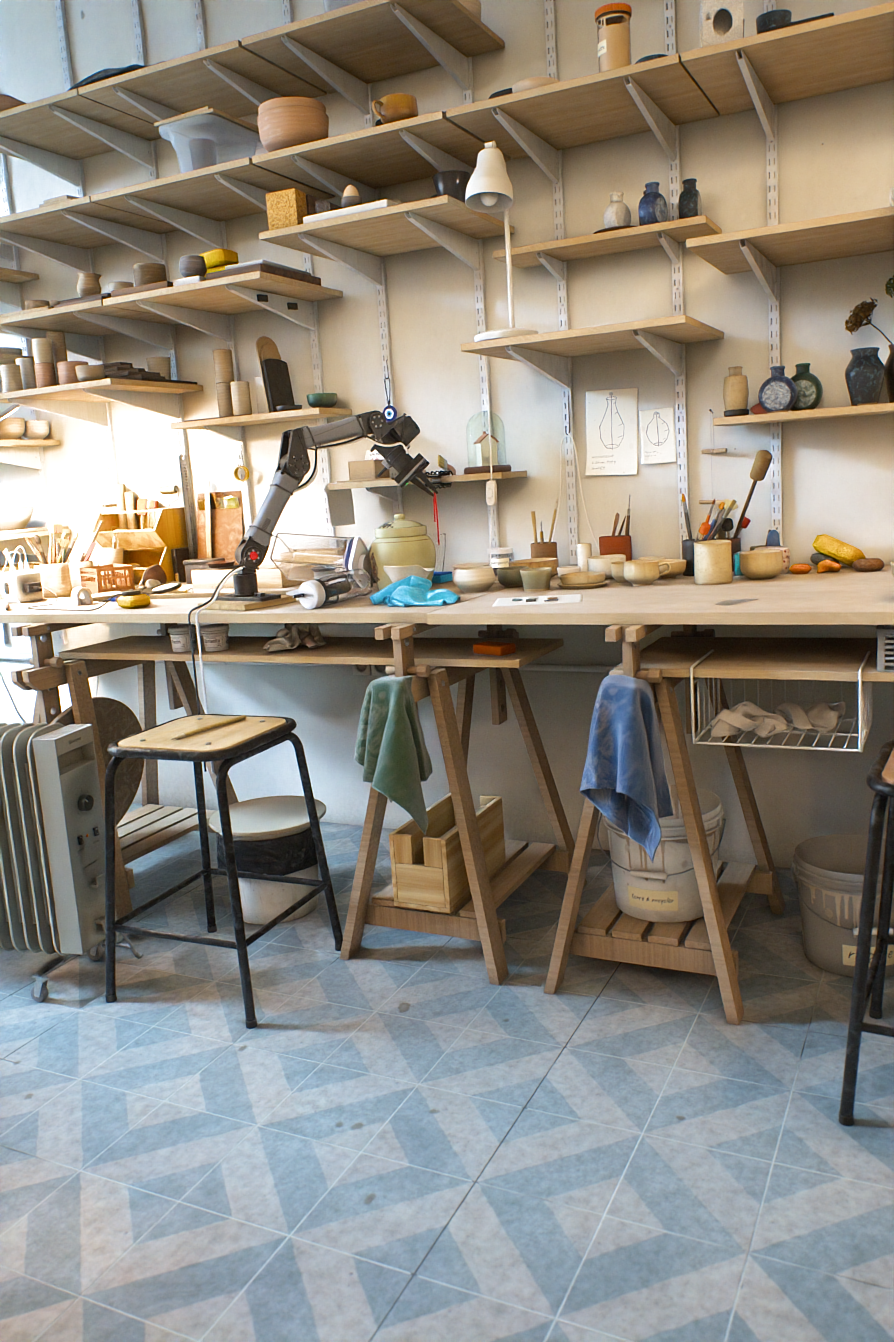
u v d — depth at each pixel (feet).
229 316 11.241
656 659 7.466
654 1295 4.799
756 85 7.825
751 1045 6.784
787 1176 5.530
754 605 6.913
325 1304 4.878
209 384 11.510
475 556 10.477
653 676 6.991
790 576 8.413
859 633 9.021
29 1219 5.597
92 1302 4.987
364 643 9.138
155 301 10.081
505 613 7.379
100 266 11.875
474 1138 6.025
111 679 12.928
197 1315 4.865
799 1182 5.478
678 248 9.047
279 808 9.509
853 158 8.400
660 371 9.362
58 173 11.446
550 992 7.621
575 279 9.547
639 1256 5.042
